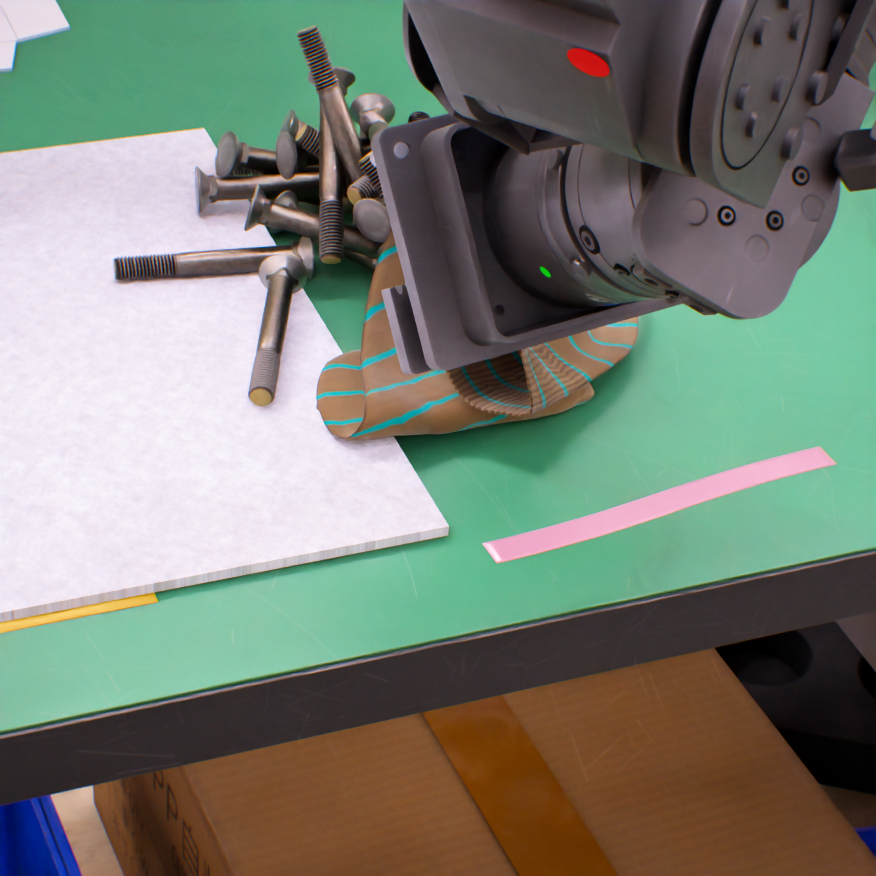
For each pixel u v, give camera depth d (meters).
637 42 0.437
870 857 1.149
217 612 0.634
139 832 1.313
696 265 0.528
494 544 0.667
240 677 0.613
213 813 1.143
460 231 0.601
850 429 0.730
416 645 0.630
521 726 1.209
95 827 1.425
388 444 0.699
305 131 0.774
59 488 0.669
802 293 0.798
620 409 0.731
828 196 0.541
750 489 0.699
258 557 0.649
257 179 0.802
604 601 0.650
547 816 1.155
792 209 0.538
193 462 0.684
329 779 1.170
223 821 1.139
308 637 0.628
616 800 1.170
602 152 0.548
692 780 1.186
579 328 0.631
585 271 0.574
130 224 0.798
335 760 1.182
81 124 0.865
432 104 0.898
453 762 1.183
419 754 1.189
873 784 1.491
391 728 1.204
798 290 0.799
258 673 0.614
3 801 0.601
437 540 0.668
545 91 0.452
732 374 0.752
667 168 0.469
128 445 0.689
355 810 1.153
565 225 0.572
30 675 0.608
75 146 0.842
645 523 0.681
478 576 0.655
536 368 0.698
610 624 0.651
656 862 1.136
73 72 0.901
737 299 0.532
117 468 0.679
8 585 0.631
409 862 1.125
